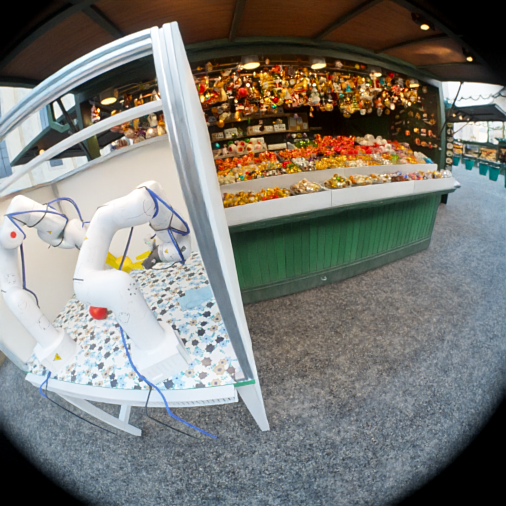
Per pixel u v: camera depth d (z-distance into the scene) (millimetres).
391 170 1345
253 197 1105
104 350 453
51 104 806
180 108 141
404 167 1342
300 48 875
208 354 434
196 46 759
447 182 1179
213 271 223
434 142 1349
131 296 323
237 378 351
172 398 330
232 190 1294
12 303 282
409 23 344
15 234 305
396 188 1150
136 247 918
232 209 1090
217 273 220
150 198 439
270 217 1140
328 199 1132
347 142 1756
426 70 818
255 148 1679
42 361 318
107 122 332
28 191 521
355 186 1196
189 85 156
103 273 320
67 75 100
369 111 1490
